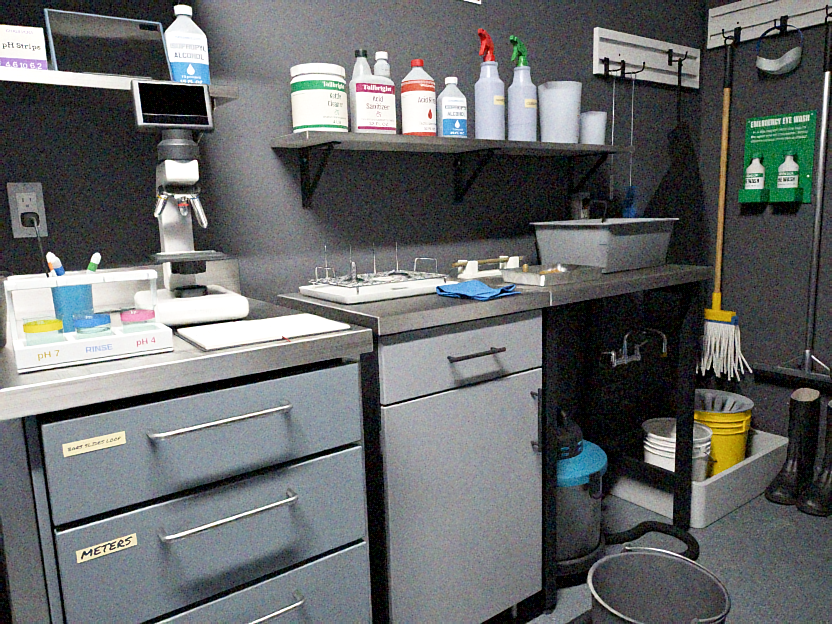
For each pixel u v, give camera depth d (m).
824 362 2.431
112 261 1.396
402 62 1.783
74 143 1.327
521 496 1.585
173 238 1.256
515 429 1.544
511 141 1.791
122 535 0.880
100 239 1.377
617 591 1.544
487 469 1.501
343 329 1.074
